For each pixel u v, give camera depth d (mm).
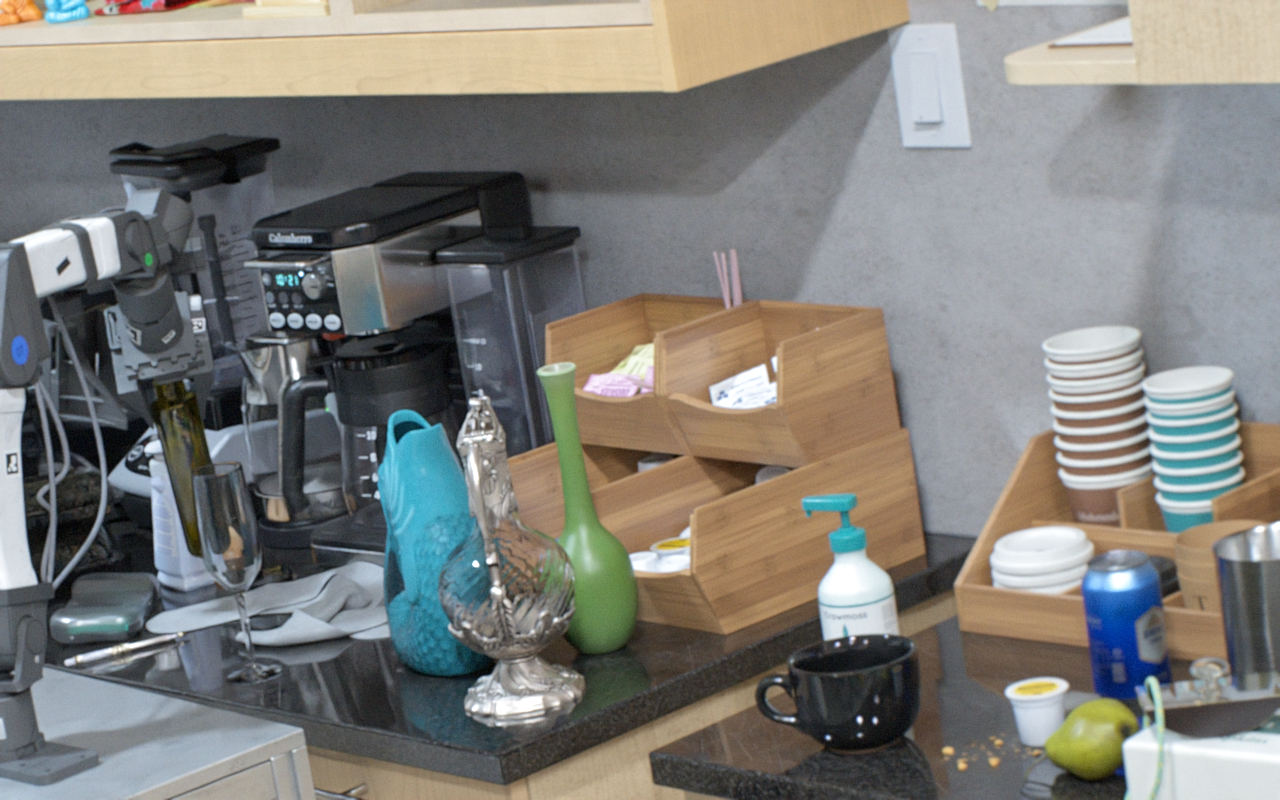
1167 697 2903
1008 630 3436
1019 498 3510
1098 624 3178
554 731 3409
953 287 3711
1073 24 3498
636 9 3488
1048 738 3059
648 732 3510
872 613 3329
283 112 4474
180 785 3355
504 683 3503
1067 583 3421
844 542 3331
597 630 3590
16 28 4301
